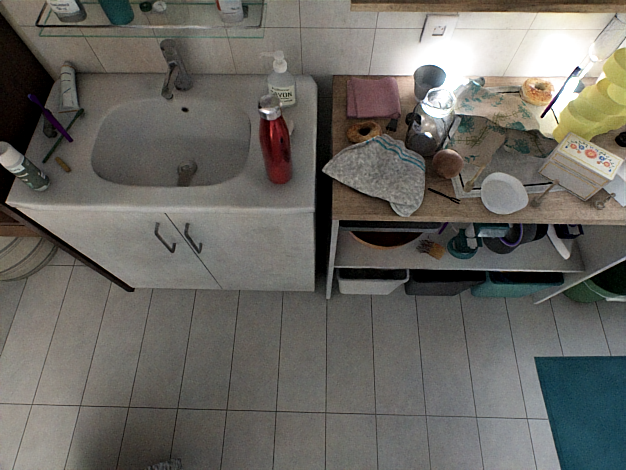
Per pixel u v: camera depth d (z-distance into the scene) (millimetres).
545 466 1467
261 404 1569
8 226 1159
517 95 1120
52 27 913
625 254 1213
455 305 1728
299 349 1657
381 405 1562
